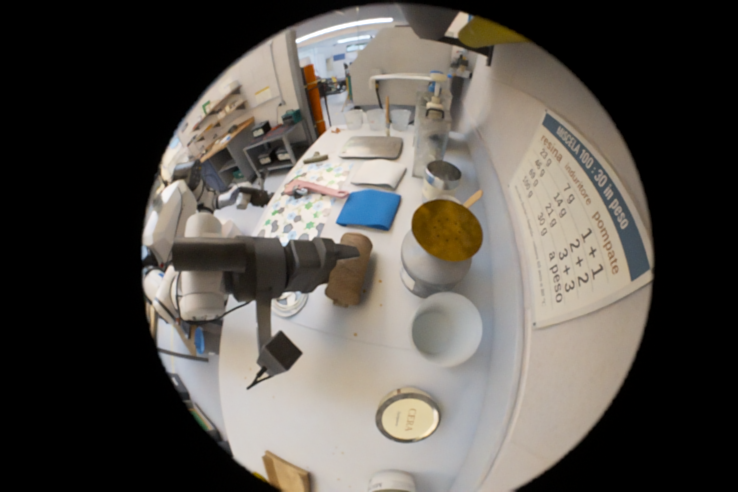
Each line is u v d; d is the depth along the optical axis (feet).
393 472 0.544
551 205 0.634
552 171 0.585
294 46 1.630
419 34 0.571
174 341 2.367
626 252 0.178
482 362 0.962
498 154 1.273
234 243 0.402
